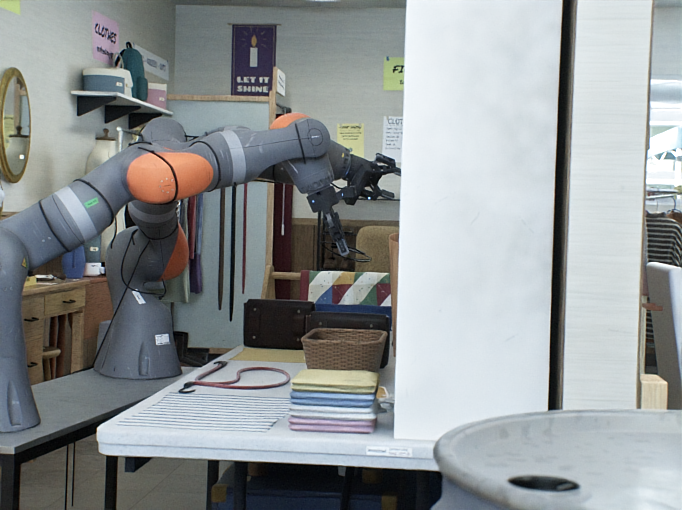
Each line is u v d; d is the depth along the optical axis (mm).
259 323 3149
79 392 3132
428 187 1910
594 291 1837
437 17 1900
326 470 2701
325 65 9310
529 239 1895
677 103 9044
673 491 1179
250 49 9354
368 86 9278
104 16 7613
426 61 1904
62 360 5763
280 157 2824
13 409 2599
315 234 9356
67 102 6955
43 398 3024
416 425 1923
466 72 1898
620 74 1823
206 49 9408
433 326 1916
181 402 2229
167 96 8418
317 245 8993
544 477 1177
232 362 2843
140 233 3437
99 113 7555
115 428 1958
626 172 1827
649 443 1426
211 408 2170
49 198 2662
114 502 3740
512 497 1032
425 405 1921
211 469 3648
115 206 2723
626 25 1820
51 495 4528
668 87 9055
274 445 1919
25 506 4360
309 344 2436
